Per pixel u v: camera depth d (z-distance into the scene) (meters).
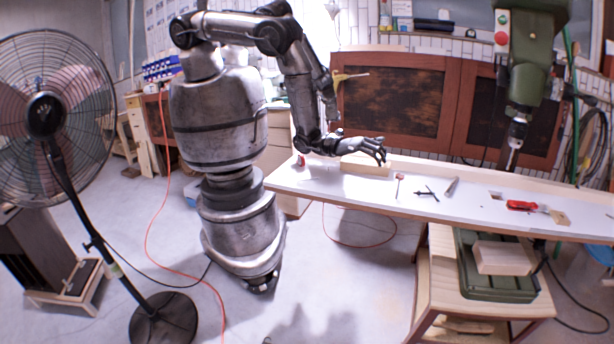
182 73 1.512
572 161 0.703
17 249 0.443
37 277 0.562
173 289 1.006
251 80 0.728
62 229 1.305
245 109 0.723
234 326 0.854
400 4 1.111
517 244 0.571
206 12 0.484
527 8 0.299
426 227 1.062
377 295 0.994
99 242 0.542
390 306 0.928
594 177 0.850
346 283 1.079
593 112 0.682
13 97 0.275
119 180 2.234
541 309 0.400
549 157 0.759
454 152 0.995
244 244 0.919
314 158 0.872
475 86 0.831
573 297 0.608
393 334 0.795
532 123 0.758
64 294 0.633
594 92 0.680
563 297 0.653
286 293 1.036
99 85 0.576
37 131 0.291
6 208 0.446
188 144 0.720
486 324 0.600
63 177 0.423
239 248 0.921
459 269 0.620
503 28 0.372
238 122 0.716
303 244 1.362
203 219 0.883
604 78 0.592
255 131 0.759
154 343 0.676
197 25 0.489
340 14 1.258
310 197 0.668
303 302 0.987
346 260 1.227
